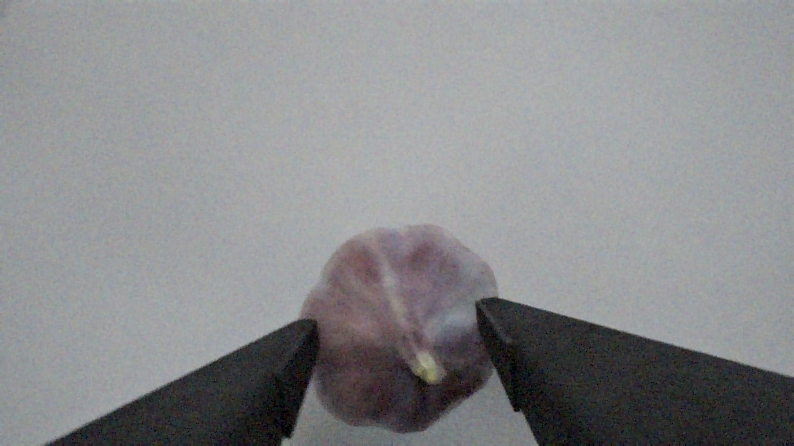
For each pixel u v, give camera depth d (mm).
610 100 158
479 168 150
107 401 128
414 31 169
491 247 141
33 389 129
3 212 148
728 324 132
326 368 98
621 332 63
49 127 158
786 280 136
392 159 152
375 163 151
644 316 133
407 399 94
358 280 98
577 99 158
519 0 173
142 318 135
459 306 98
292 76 164
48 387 129
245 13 174
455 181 148
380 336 91
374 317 94
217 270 140
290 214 146
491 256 140
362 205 146
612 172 148
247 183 150
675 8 171
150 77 165
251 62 166
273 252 141
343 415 100
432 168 150
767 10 170
